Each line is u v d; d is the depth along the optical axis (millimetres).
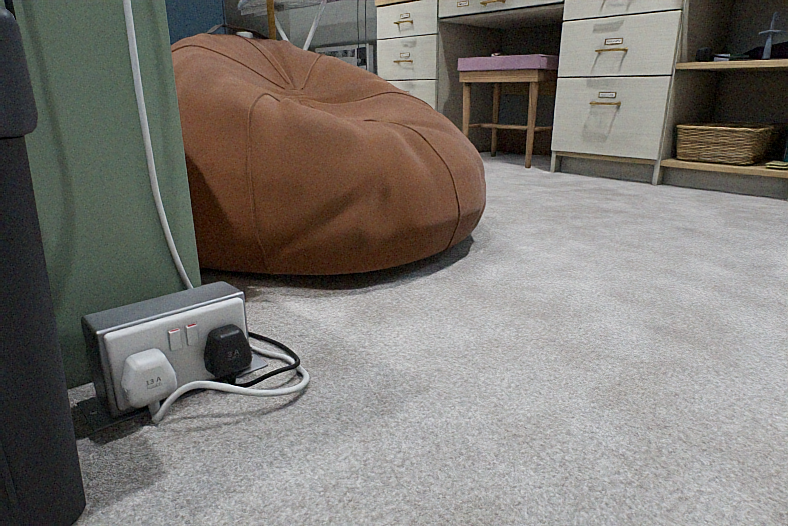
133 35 533
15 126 311
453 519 418
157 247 629
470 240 1188
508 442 509
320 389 599
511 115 2807
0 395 349
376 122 1009
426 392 593
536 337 724
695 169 1801
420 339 718
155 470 472
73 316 584
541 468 474
